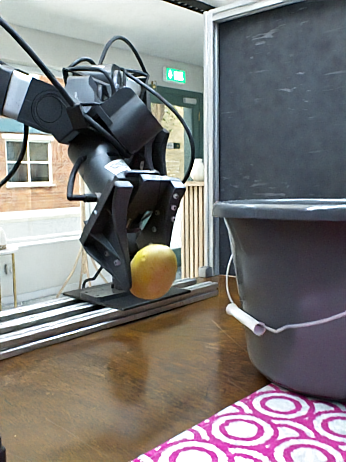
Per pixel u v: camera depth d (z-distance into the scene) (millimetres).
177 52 5514
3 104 623
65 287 4983
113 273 581
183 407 627
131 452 528
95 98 766
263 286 630
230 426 571
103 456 521
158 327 955
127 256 564
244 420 584
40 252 4760
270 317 632
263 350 658
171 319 1006
